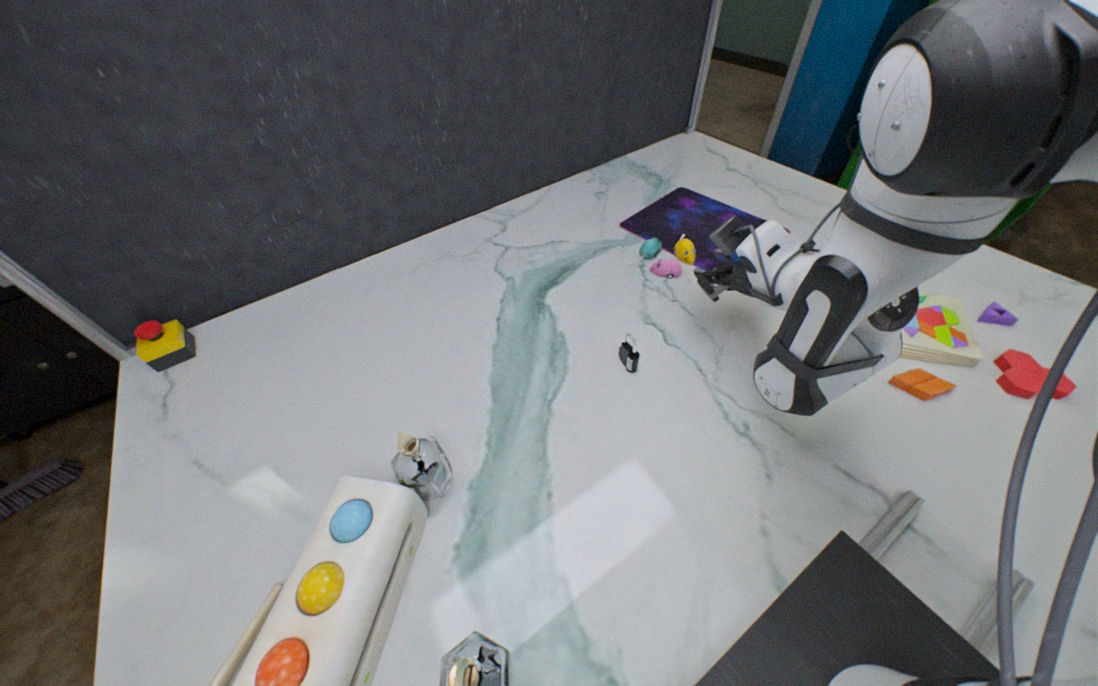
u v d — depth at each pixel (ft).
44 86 1.893
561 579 1.690
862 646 1.423
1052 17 0.559
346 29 2.378
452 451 2.107
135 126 2.127
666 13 3.501
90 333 2.504
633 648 1.525
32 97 1.895
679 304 2.721
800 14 11.233
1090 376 2.173
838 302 1.299
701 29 3.821
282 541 1.859
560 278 2.974
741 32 12.727
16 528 4.440
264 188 2.623
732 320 2.596
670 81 3.991
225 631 1.640
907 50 0.695
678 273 2.863
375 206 3.092
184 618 1.679
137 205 2.330
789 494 1.862
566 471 1.998
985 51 0.596
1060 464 1.878
